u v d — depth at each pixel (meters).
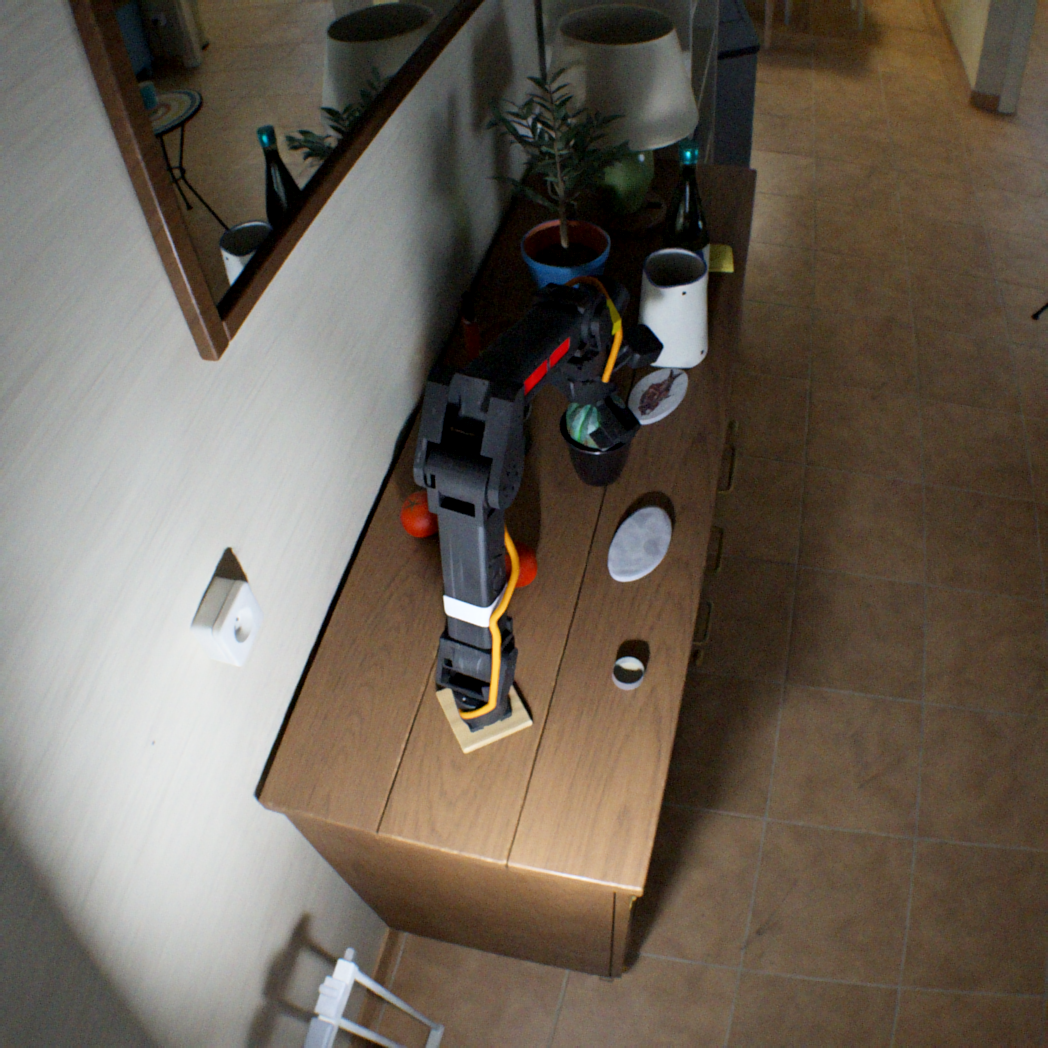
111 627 0.757
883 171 3.320
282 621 1.100
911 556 2.214
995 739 1.886
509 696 1.111
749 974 1.636
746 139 3.027
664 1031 1.582
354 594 1.232
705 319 1.406
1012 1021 1.489
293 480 1.077
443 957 1.709
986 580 2.148
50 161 0.580
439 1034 1.549
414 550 1.270
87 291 0.657
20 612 0.634
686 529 1.258
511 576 0.951
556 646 1.161
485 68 1.499
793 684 2.032
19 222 0.565
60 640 0.687
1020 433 2.438
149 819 0.842
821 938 1.665
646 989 1.639
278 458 1.031
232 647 0.909
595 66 1.387
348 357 1.175
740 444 2.482
